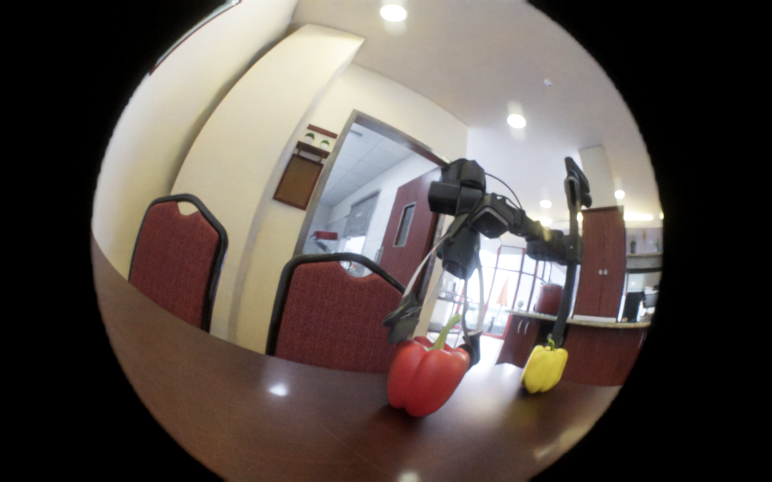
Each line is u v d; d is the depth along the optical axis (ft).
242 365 0.565
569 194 1.525
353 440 0.378
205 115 3.196
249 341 4.170
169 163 2.624
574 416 0.283
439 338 0.676
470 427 0.479
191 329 0.573
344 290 1.962
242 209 3.170
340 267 2.022
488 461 0.248
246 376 0.511
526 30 1.771
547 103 4.017
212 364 0.458
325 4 2.632
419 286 6.148
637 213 4.046
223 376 0.435
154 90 0.818
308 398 0.544
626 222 5.258
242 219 3.170
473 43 3.321
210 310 1.408
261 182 3.305
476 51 3.585
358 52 4.863
